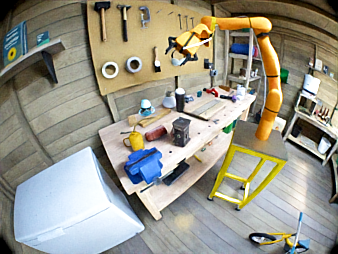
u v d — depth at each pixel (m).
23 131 0.424
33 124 0.484
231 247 0.671
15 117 0.346
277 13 0.641
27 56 0.198
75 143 0.789
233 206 1.047
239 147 0.637
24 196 0.299
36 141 0.508
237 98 1.211
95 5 0.374
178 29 0.877
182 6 0.814
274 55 0.392
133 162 0.424
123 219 0.587
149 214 1.064
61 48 0.392
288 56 1.363
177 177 1.129
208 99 1.138
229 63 1.809
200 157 1.409
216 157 1.385
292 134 1.645
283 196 0.946
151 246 0.768
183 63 0.431
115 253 0.656
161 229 0.924
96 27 0.497
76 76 0.615
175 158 0.593
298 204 0.754
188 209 1.098
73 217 0.336
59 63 0.488
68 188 0.462
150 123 0.875
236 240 0.720
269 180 0.605
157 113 0.947
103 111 0.868
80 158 0.661
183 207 1.122
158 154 0.455
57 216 0.308
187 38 0.411
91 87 0.725
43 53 0.274
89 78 0.687
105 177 0.759
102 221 0.468
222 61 1.643
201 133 0.751
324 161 0.955
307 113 1.251
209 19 0.418
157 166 0.447
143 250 0.726
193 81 1.408
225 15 1.219
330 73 0.624
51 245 0.228
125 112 1.008
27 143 0.467
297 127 1.613
